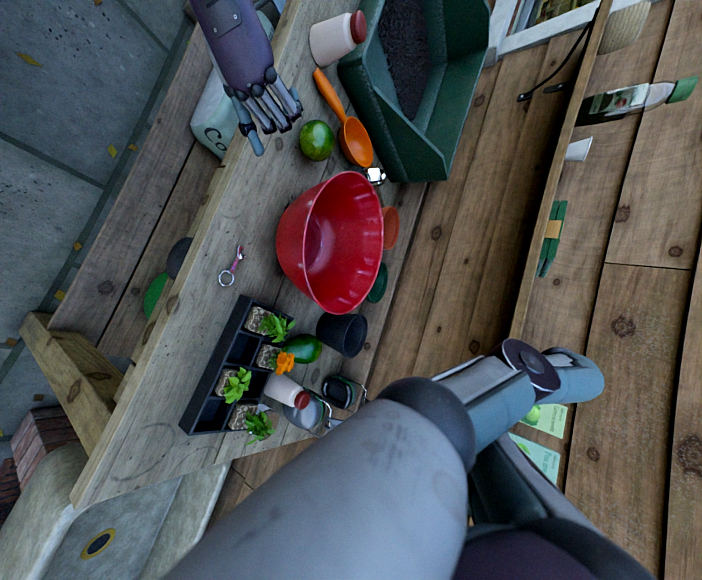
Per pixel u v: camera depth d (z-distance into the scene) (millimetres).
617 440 556
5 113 789
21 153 817
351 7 604
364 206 595
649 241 623
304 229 406
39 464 724
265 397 612
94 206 946
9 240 826
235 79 282
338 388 779
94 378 543
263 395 605
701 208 607
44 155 849
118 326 871
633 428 552
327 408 858
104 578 885
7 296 843
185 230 979
